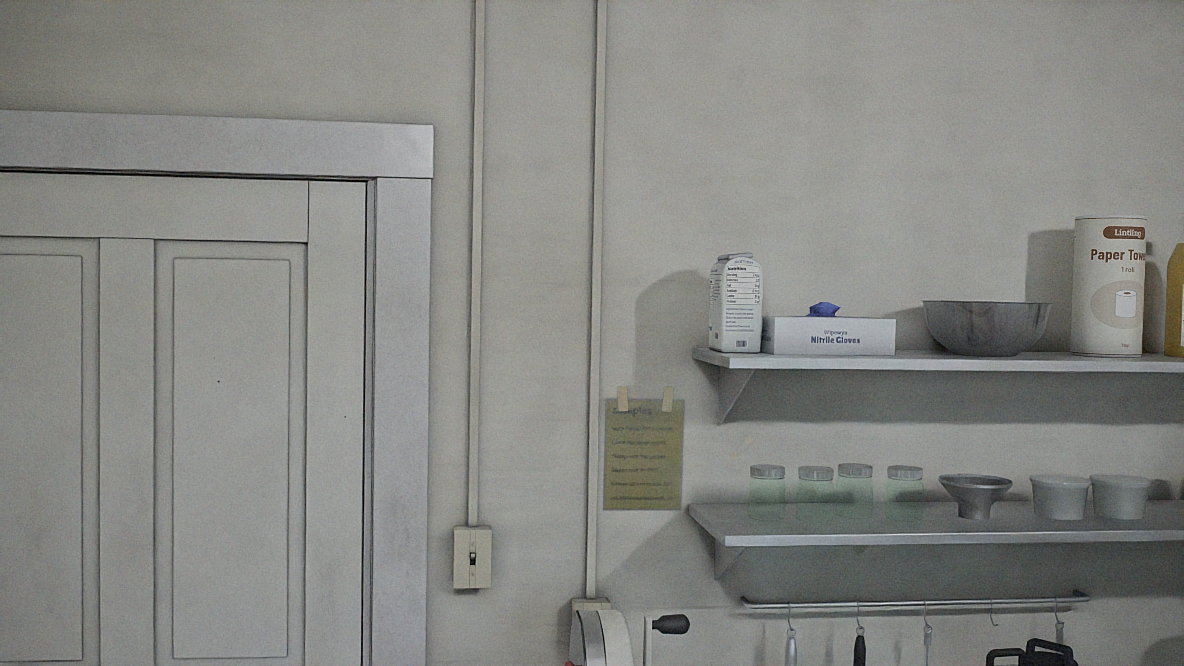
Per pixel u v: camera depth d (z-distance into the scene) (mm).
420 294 2215
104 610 2183
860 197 2342
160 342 2187
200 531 2206
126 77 2146
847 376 2355
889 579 2386
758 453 2337
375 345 2209
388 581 2231
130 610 2189
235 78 2172
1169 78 2419
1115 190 2414
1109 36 2397
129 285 2163
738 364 2013
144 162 2136
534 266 2261
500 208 2248
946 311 2153
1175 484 2462
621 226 2280
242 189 2183
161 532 2202
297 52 2185
